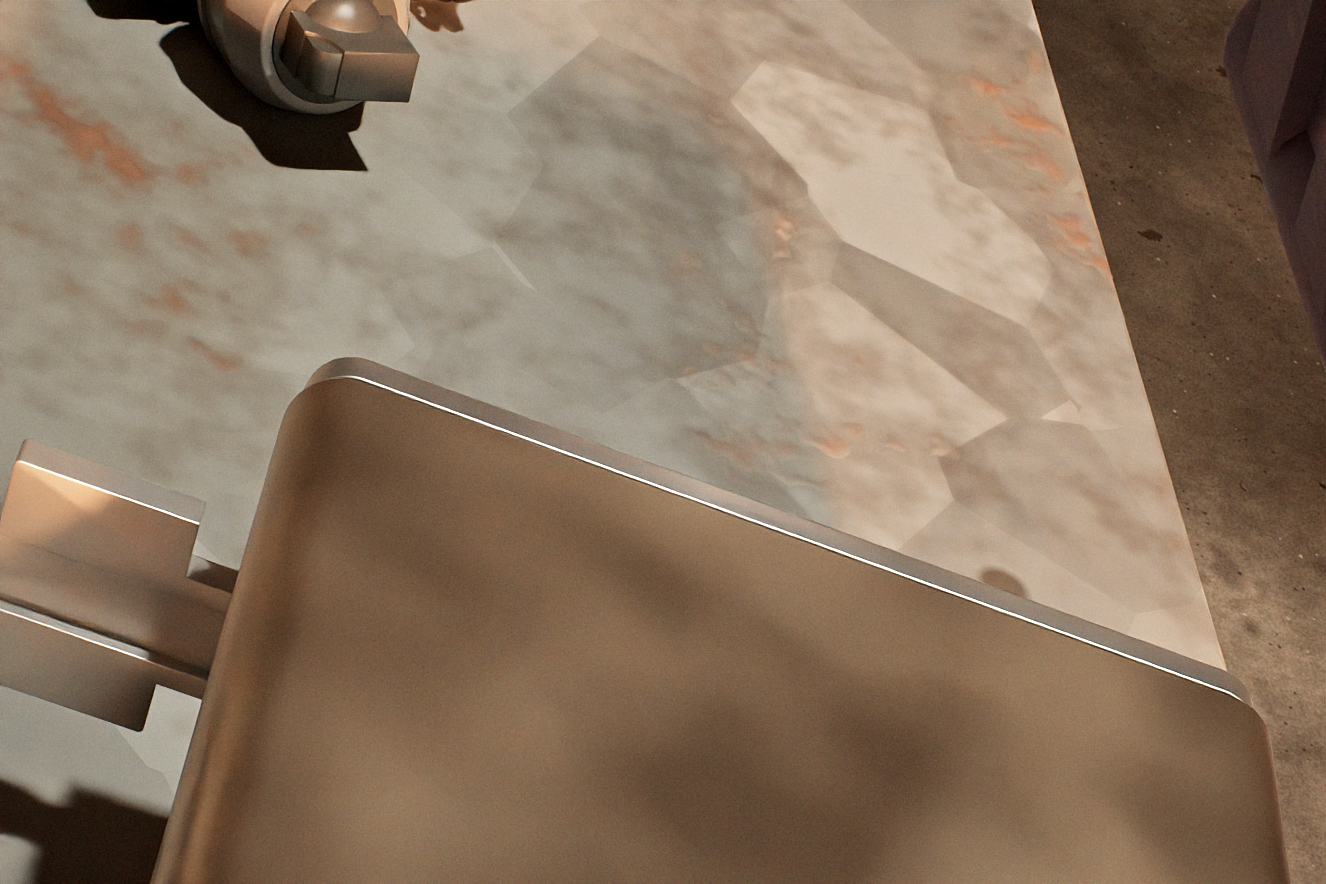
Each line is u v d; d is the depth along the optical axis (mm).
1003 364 202
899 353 198
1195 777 124
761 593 123
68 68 189
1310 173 75
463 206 193
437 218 191
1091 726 124
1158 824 121
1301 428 2111
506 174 198
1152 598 188
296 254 183
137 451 164
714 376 189
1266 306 2224
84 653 133
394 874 104
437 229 190
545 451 125
